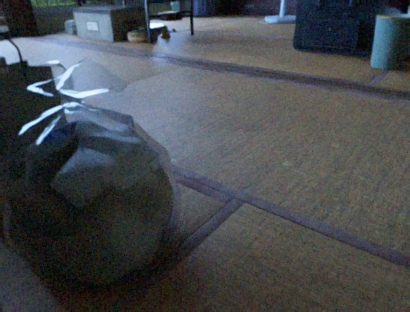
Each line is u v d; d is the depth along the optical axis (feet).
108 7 8.375
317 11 6.145
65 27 9.225
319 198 2.271
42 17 9.376
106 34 7.989
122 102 4.112
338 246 1.868
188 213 2.147
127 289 1.641
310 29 6.254
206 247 1.874
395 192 2.322
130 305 1.552
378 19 5.067
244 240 1.918
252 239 1.924
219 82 4.841
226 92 4.416
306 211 2.148
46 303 1.575
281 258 1.794
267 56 6.307
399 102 3.924
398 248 1.850
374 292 1.595
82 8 8.229
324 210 2.155
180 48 7.183
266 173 2.568
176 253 1.834
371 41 5.859
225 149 2.942
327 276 1.684
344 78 4.863
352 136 3.131
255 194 2.321
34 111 2.177
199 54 6.599
